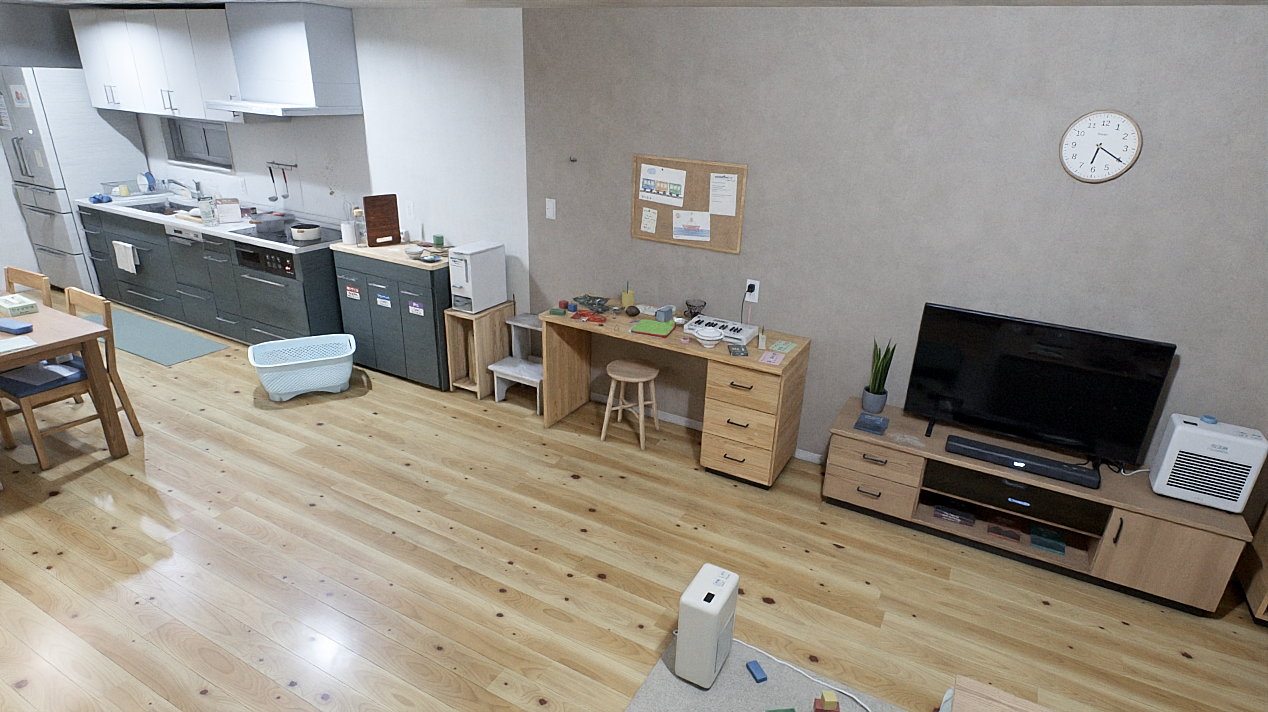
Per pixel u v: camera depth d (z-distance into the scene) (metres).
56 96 5.258
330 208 5.006
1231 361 2.763
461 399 4.329
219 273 4.843
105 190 5.671
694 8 3.325
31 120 5.216
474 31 3.955
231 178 5.444
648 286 3.943
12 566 2.747
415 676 2.338
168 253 5.074
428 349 4.331
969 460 2.994
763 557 3.011
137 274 5.381
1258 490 2.858
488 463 3.634
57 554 2.825
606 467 3.650
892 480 3.172
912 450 3.068
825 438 3.718
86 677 2.274
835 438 3.241
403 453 3.689
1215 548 2.635
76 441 3.654
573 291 4.207
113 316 5.413
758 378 3.277
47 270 5.884
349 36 4.352
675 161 3.608
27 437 3.669
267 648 2.421
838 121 3.178
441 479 3.472
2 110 5.375
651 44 3.483
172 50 4.744
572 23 3.651
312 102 4.246
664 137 3.608
